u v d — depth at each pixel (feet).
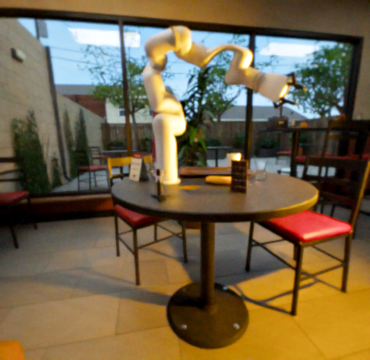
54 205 7.999
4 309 3.817
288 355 2.907
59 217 8.088
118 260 5.345
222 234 6.722
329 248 5.706
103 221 8.005
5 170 5.081
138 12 7.187
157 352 2.985
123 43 7.350
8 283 4.528
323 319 3.473
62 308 3.815
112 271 4.889
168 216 1.903
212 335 3.155
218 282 4.443
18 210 7.790
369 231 6.688
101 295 4.125
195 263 5.152
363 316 3.510
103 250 5.854
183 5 7.403
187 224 7.094
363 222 7.403
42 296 4.122
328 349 2.975
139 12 7.193
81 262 5.279
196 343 3.069
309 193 2.365
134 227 4.158
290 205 1.953
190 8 7.466
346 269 3.920
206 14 7.606
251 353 2.945
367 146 10.186
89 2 6.862
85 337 3.238
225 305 3.694
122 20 7.201
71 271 4.913
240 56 2.662
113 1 6.983
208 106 6.706
